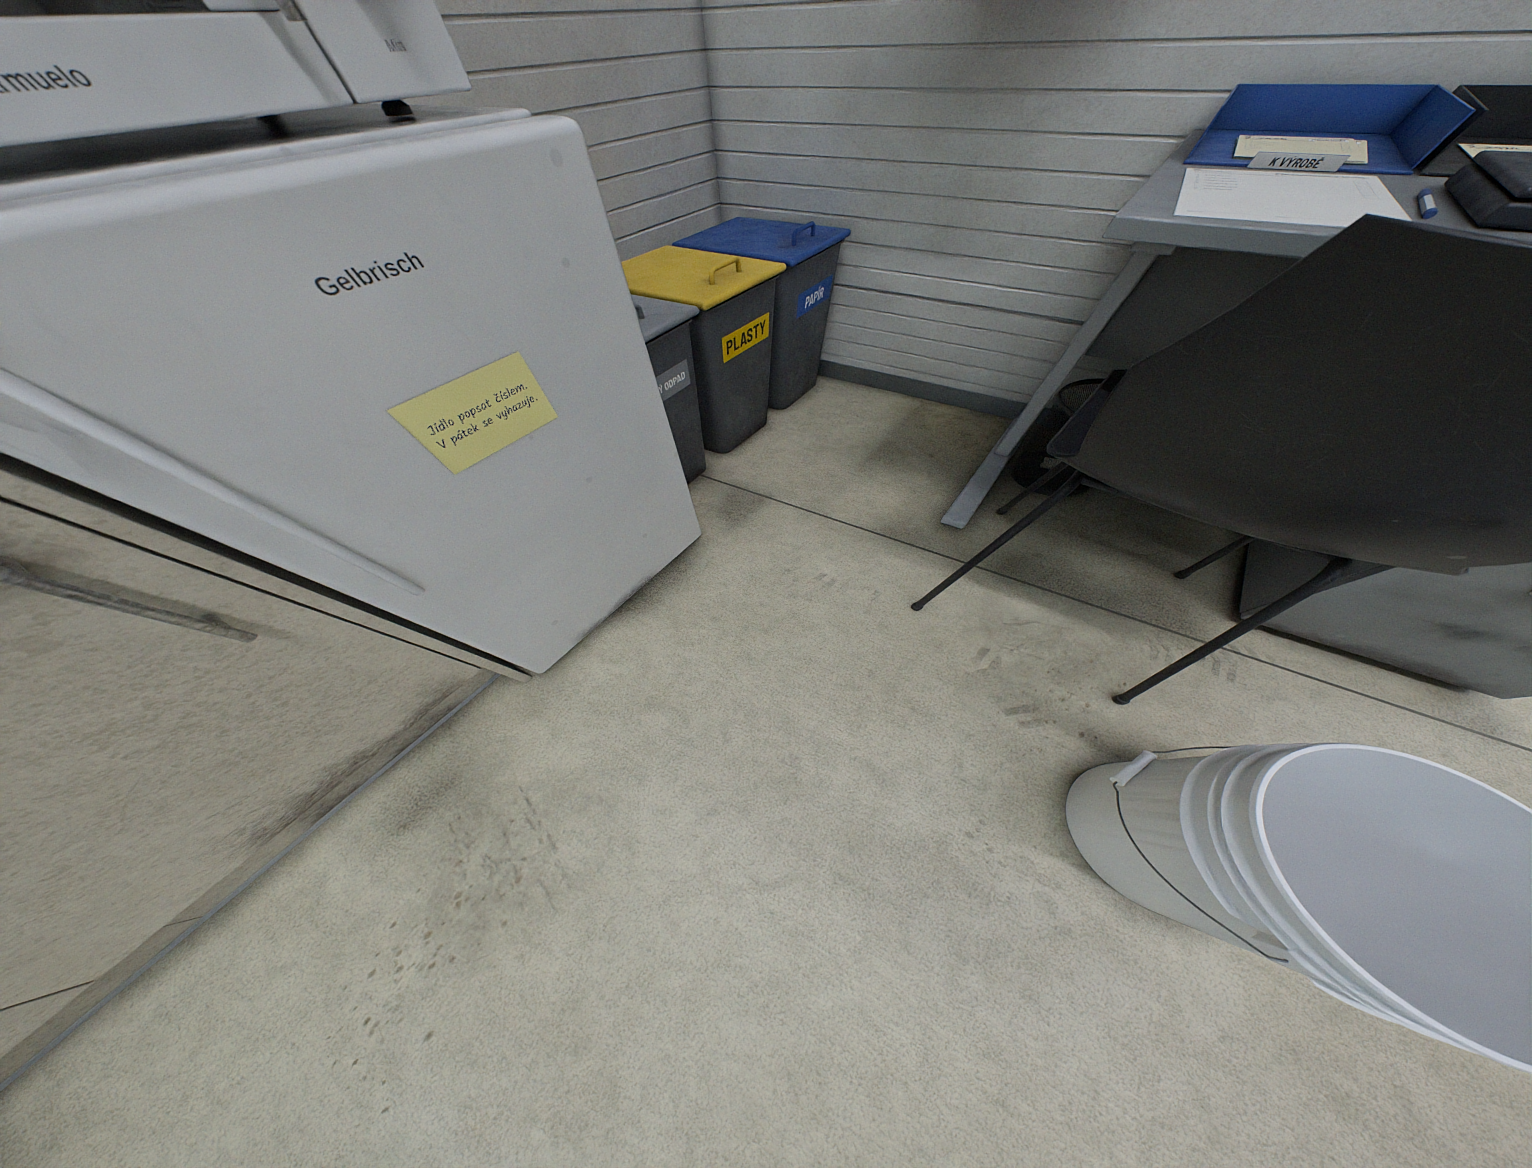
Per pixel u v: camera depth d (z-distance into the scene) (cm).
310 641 49.9
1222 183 54.9
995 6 77.3
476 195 36.5
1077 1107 53.1
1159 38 72.7
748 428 135.0
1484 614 67.9
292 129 36.2
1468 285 26.8
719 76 102.9
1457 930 46.6
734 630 95.9
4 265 22.8
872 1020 58.2
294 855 71.9
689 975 61.5
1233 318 35.4
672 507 89.7
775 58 95.9
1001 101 86.3
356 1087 55.9
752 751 80.0
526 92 79.5
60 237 23.6
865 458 131.4
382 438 41.1
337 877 69.9
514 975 62.0
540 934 64.7
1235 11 67.7
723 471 129.5
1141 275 78.6
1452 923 47.2
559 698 87.4
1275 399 37.2
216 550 40.4
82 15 24.2
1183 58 73.2
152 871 50.3
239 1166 52.2
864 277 126.1
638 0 85.0
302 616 47.7
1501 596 64.7
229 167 28.2
